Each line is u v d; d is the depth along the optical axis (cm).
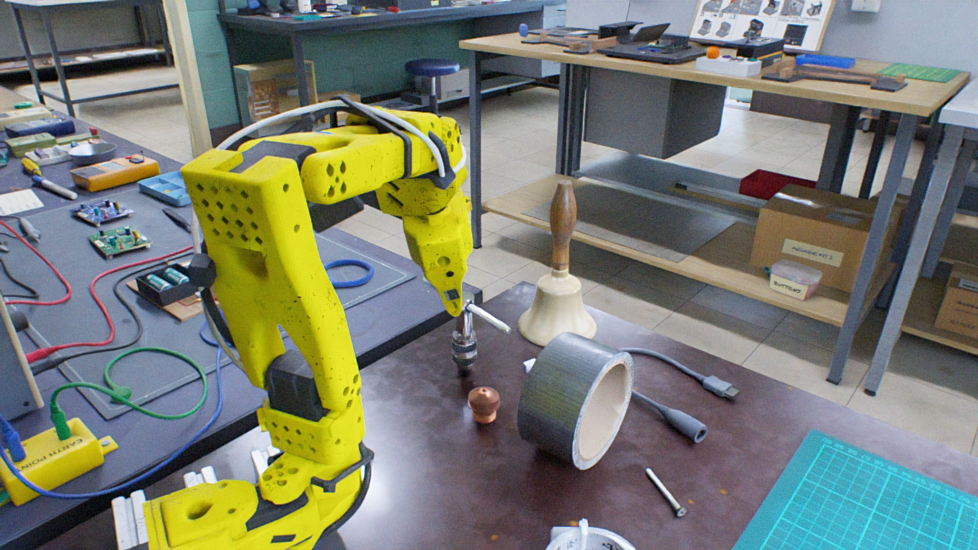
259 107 361.6
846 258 193.7
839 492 47.9
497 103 503.3
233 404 57.1
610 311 221.6
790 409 57.0
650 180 294.2
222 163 28.7
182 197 98.4
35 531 44.8
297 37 302.6
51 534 45.8
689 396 58.6
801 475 49.5
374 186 33.8
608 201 263.4
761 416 56.1
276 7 361.4
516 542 44.2
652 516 46.3
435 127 39.8
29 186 107.5
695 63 191.2
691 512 46.6
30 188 106.6
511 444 52.9
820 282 201.1
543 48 214.6
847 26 205.7
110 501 48.6
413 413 56.3
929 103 147.4
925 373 190.4
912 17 193.4
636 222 243.9
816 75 170.3
